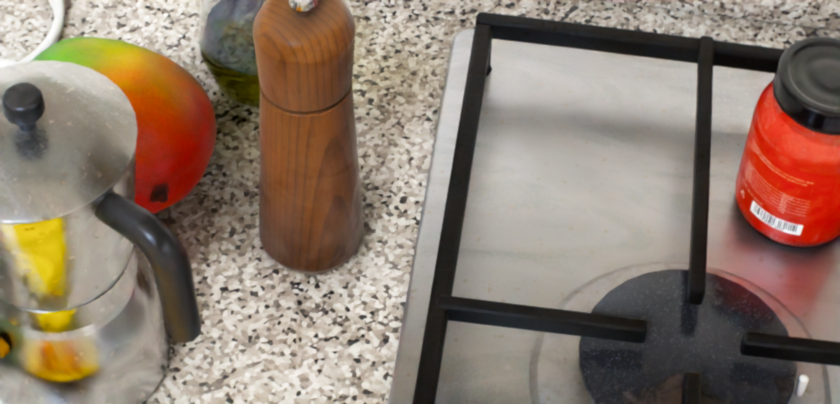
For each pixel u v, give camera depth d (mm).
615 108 983
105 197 733
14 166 726
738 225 930
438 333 827
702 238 865
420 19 1034
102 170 732
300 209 870
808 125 852
